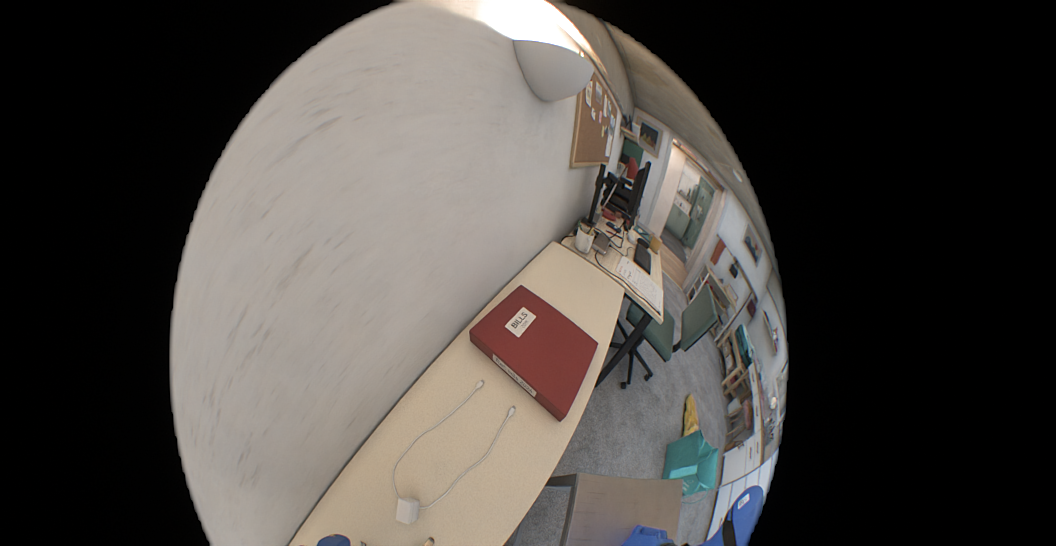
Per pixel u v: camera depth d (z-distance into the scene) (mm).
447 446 430
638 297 639
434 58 88
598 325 570
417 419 461
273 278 129
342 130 101
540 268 699
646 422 1071
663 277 1906
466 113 198
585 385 480
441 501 374
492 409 467
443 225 328
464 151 253
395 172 197
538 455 411
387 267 284
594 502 325
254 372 139
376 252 252
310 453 289
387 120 133
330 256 192
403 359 436
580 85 160
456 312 520
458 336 566
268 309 137
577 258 740
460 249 402
